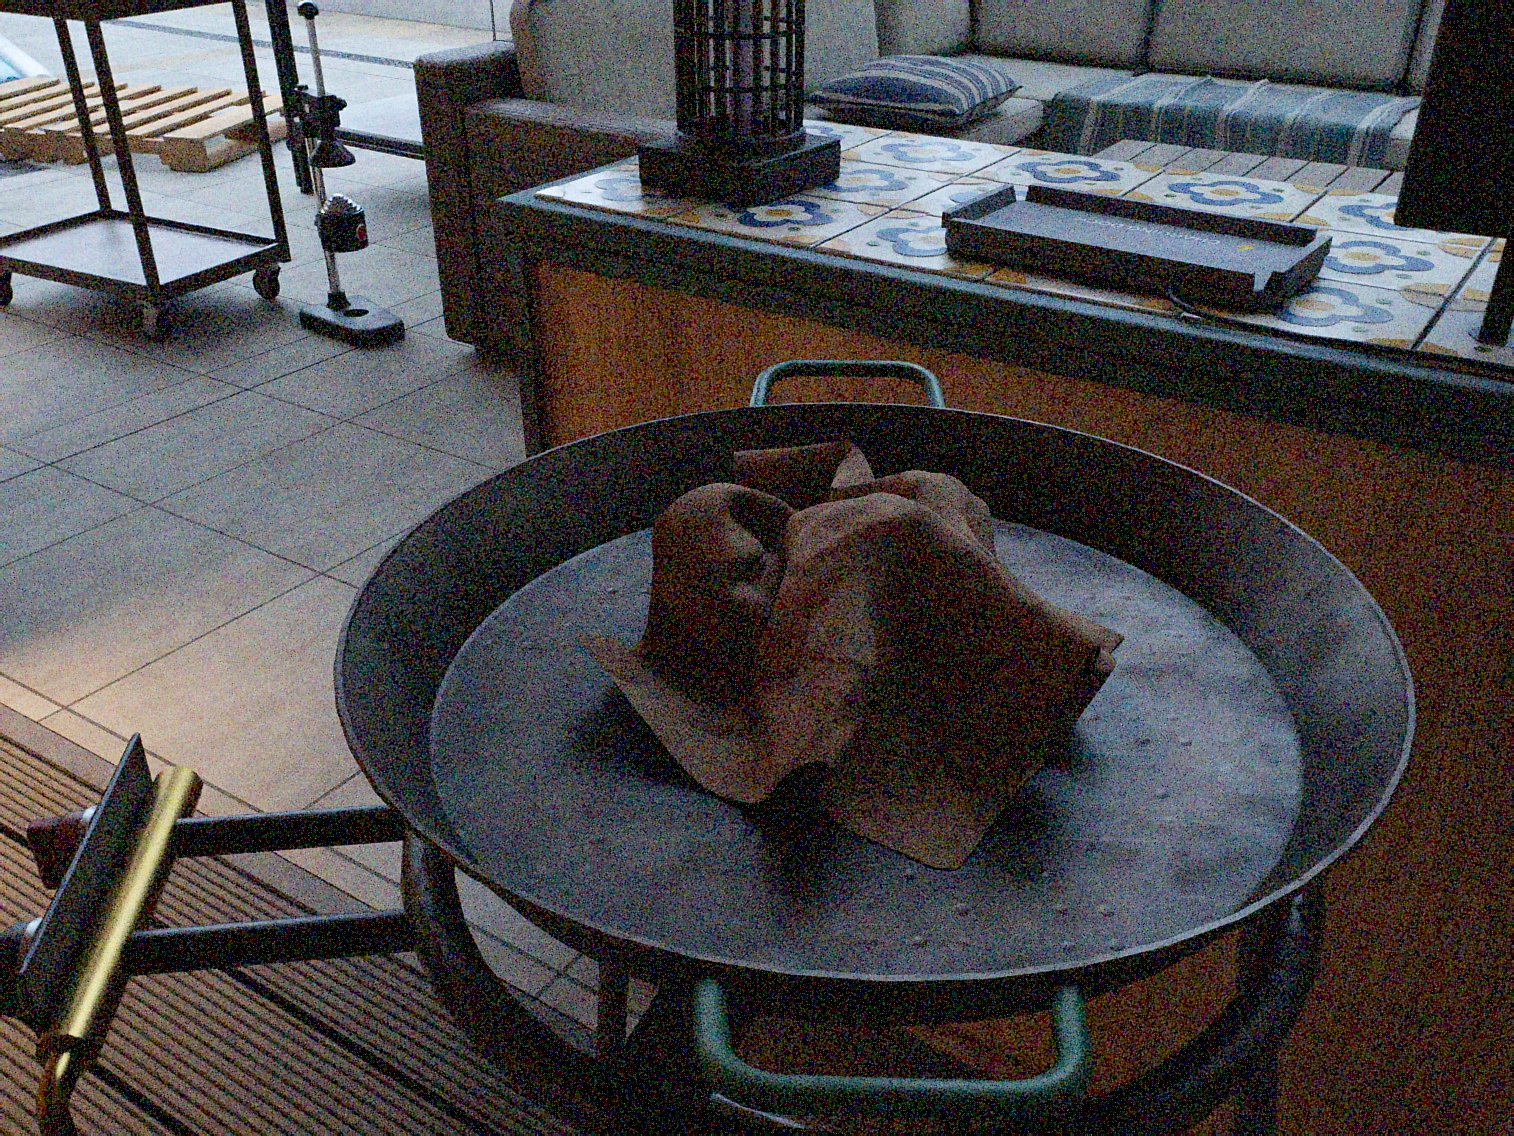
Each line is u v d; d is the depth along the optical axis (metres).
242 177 4.530
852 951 0.452
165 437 2.728
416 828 0.436
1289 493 0.892
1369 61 3.665
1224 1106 1.139
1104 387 0.933
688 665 0.592
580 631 0.624
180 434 2.741
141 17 7.549
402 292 3.512
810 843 0.498
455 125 2.826
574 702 0.576
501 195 2.831
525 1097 1.357
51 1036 0.513
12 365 3.063
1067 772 0.534
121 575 2.252
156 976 1.496
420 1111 1.342
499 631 0.624
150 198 4.295
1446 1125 1.026
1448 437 0.813
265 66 6.294
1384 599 0.887
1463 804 0.915
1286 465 0.886
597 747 0.549
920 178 1.205
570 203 1.143
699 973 0.403
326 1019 1.442
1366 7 3.634
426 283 3.576
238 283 3.571
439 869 0.563
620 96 2.999
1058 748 0.548
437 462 2.628
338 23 7.422
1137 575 0.668
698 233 1.072
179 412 2.837
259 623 2.122
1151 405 0.920
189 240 3.464
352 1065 1.390
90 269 3.254
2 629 2.109
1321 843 0.460
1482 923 0.943
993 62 4.134
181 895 1.604
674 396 1.155
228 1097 1.358
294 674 2.000
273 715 1.912
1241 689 0.583
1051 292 0.937
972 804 0.510
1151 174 1.213
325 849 1.671
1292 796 0.522
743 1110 0.940
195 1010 1.454
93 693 1.960
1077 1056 0.352
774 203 1.132
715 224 1.080
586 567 0.675
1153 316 0.901
